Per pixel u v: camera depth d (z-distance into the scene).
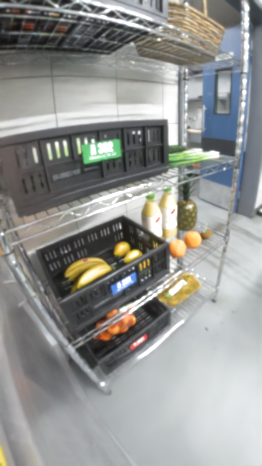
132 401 0.700
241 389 0.737
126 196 0.904
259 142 1.913
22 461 0.076
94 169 0.408
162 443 0.537
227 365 0.858
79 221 0.769
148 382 0.789
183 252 0.814
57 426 0.209
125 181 0.467
